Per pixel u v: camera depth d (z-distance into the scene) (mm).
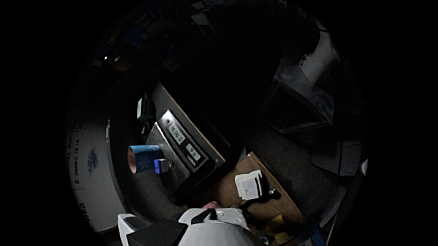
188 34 1632
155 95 421
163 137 305
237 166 304
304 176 813
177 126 319
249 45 976
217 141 591
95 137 162
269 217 243
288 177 916
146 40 1047
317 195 625
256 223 258
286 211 218
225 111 1247
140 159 209
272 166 1014
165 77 570
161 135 310
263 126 1075
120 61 194
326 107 175
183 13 695
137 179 313
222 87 1271
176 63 1690
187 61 1558
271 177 262
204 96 1365
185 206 379
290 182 895
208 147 299
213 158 292
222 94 1268
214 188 329
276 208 239
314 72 149
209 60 1367
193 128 320
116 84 267
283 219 195
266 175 269
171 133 317
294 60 222
